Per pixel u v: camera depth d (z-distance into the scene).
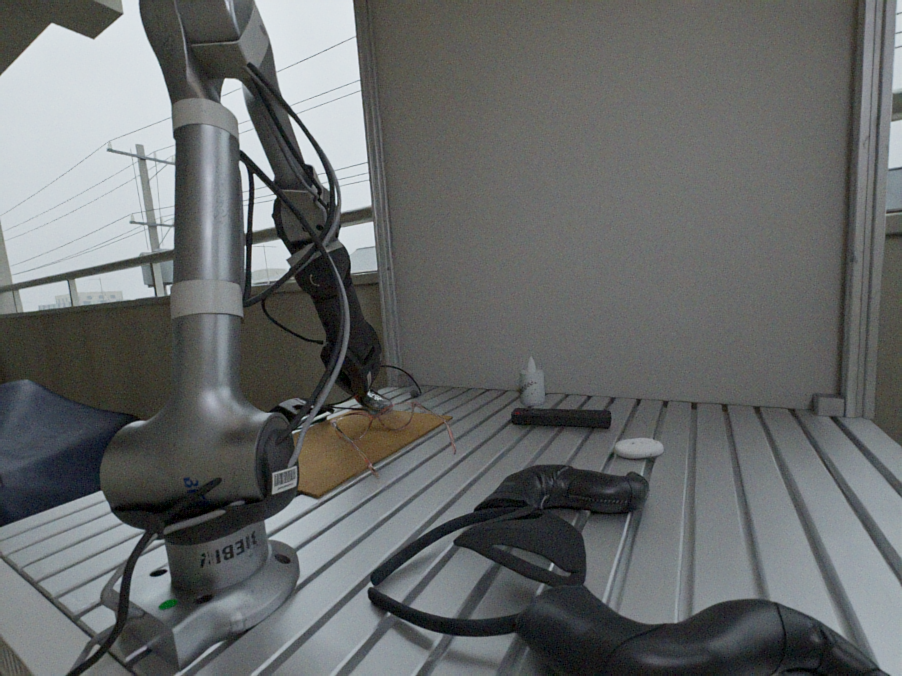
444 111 0.859
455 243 0.890
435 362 0.960
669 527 0.359
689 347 0.694
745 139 0.618
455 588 0.304
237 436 0.281
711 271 0.663
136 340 1.841
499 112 0.801
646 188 0.693
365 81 0.920
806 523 0.370
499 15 0.775
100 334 2.015
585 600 0.239
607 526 0.367
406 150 0.919
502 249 0.837
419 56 0.870
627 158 0.701
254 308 1.395
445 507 0.429
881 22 0.517
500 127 0.804
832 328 0.599
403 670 0.241
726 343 0.667
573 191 0.752
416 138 0.902
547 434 0.602
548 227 0.784
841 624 0.264
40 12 1.723
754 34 0.596
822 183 0.582
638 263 0.715
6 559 0.386
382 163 0.943
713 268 0.661
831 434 0.529
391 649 0.255
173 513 0.271
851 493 0.395
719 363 0.675
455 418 0.710
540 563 0.324
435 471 0.505
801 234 0.601
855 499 0.385
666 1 0.643
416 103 0.889
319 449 0.598
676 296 0.693
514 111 0.786
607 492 0.377
